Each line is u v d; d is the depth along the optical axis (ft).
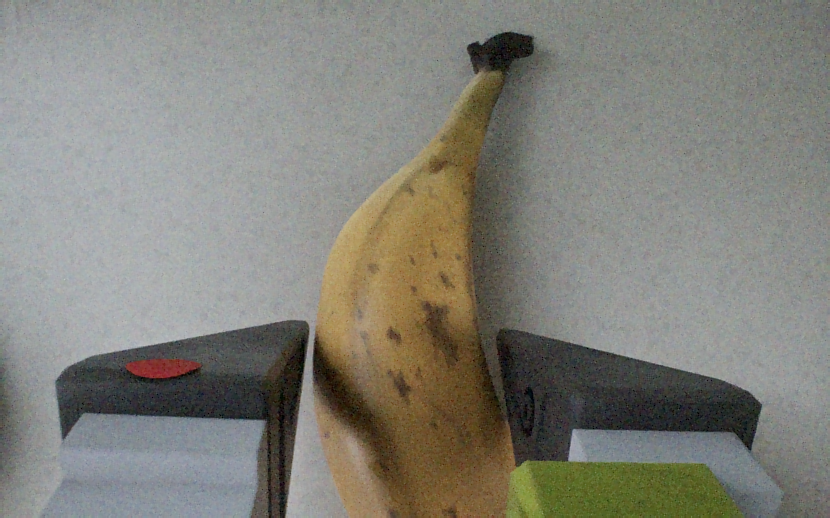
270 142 0.526
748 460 0.302
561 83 0.544
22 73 0.512
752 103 0.556
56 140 0.514
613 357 0.411
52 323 0.512
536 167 0.542
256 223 0.525
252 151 0.525
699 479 0.252
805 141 0.559
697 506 0.237
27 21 0.513
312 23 0.530
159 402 0.293
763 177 0.556
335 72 0.531
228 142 0.524
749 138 0.556
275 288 0.525
